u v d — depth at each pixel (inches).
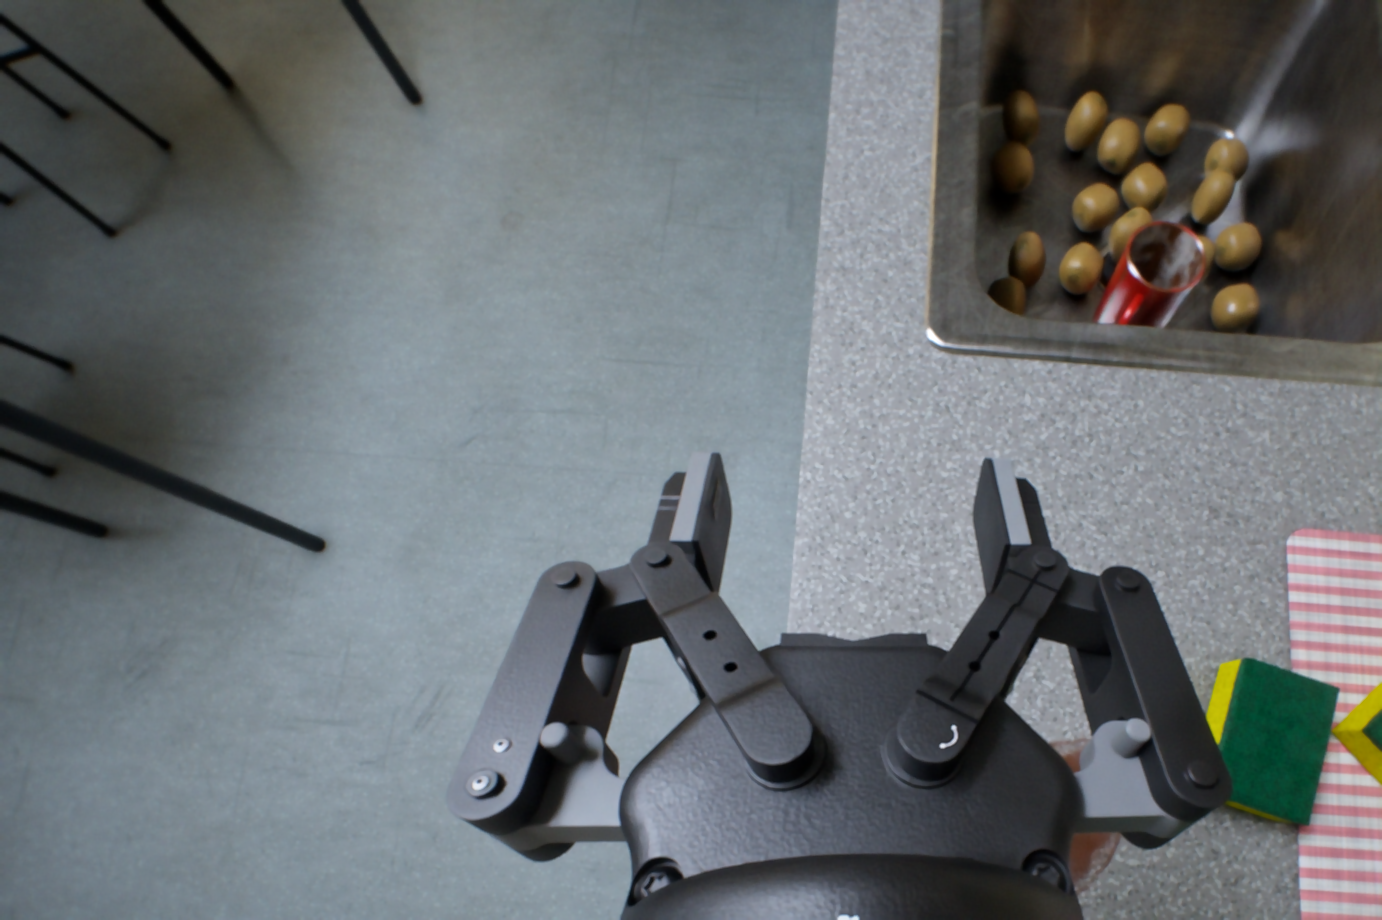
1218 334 18.24
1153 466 17.53
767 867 2.67
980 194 26.68
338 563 52.02
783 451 55.54
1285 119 24.88
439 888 48.14
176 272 55.73
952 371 17.74
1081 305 25.99
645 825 3.70
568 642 4.42
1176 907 15.53
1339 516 17.54
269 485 52.86
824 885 2.53
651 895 2.98
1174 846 15.78
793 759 3.63
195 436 53.28
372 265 56.74
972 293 18.10
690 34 62.63
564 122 60.22
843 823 3.76
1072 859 15.59
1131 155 26.10
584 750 4.24
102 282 55.25
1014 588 4.96
